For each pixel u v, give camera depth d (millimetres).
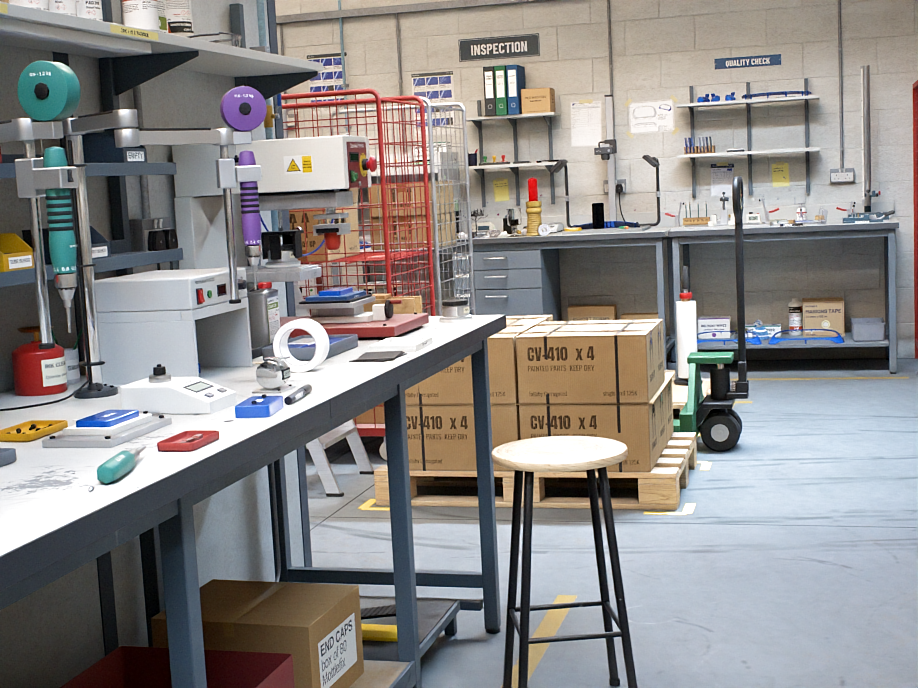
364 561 4646
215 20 3746
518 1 8989
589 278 9165
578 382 5159
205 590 3026
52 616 2921
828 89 8599
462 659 3649
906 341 8682
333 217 3414
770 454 6018
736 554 4500
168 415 2348
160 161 3425
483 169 9221
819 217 8511
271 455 2322
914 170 8483
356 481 5905
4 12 2330
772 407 7173
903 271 8629
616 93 8951
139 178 3319
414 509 5346
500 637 3808
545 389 5196
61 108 1902
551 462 3041
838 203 8677
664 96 8873
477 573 3847
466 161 7465
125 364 2725
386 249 6103
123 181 3170
